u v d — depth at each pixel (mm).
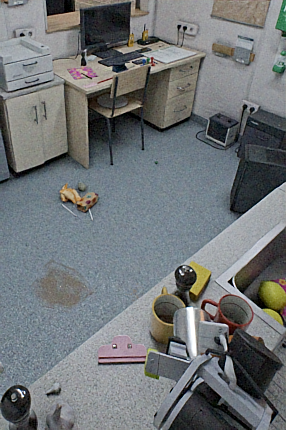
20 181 2727
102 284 1961
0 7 2465
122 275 2013
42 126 2628
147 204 2525
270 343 814
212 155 3075
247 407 327
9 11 2519
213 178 2796
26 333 1721
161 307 842
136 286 1953
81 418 686
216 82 3203
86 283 1965
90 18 2790
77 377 748
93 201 2484
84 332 1730
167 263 2088
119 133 3373
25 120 2489
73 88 2576
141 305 891
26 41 2498
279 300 1020
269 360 364
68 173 2823
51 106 2596
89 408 700
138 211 2462
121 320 856
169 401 327
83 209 2461
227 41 2965
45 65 2420
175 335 581
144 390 729
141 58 3011
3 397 590
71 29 2931
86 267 2056
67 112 2784
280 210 1196
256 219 1157
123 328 839
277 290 1036
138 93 3430
